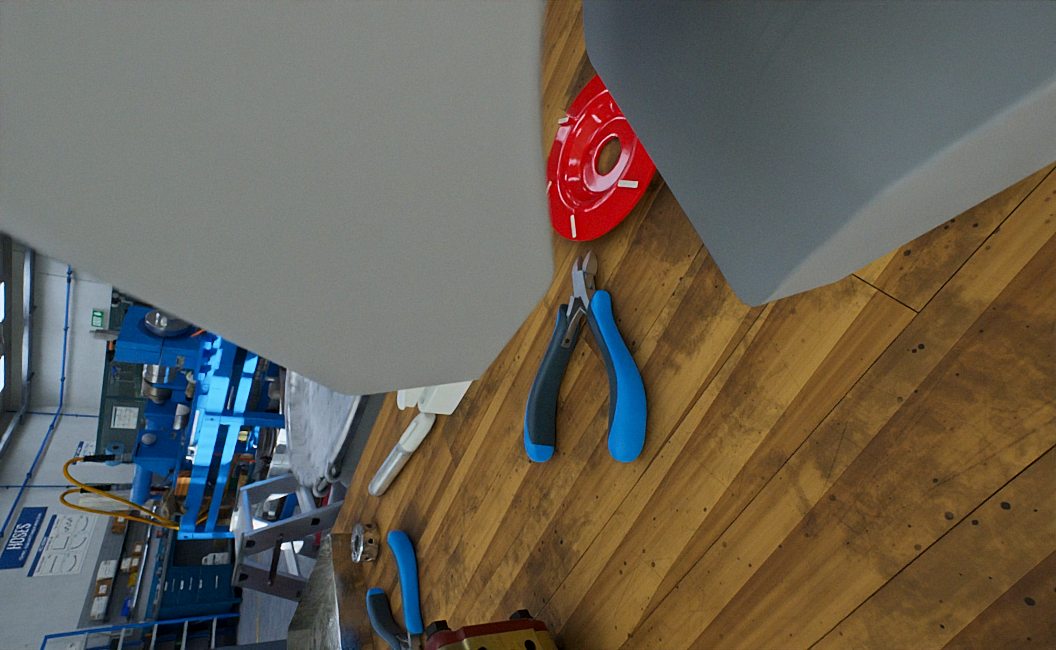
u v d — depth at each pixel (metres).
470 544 0.367
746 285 0.066
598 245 0.299
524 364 0.345
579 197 0.308
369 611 0.462
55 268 7.328
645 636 0.228
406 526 0.466
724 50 0.056
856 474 0.168
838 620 0.166
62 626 6.212
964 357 0.150
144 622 6.359
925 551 0.151
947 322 0.154
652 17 0.069
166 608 6.261
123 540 7.031
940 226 0.160
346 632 0.486
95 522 7.263
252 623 5.831
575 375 0.298
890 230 0.052
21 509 7.043
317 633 0.638
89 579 6.694
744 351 0.210
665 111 0.073
